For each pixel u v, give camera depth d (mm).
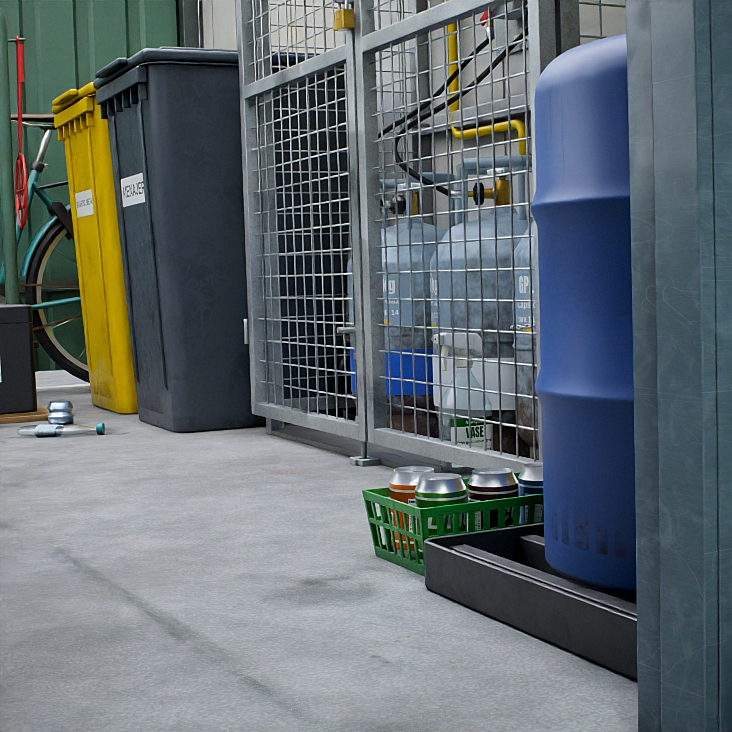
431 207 3256
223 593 1558
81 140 3730
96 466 2660
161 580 1635
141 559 1762
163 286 3143
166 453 2825
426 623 1397
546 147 1359
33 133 4644
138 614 1471
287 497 2219
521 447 2486
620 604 1266
